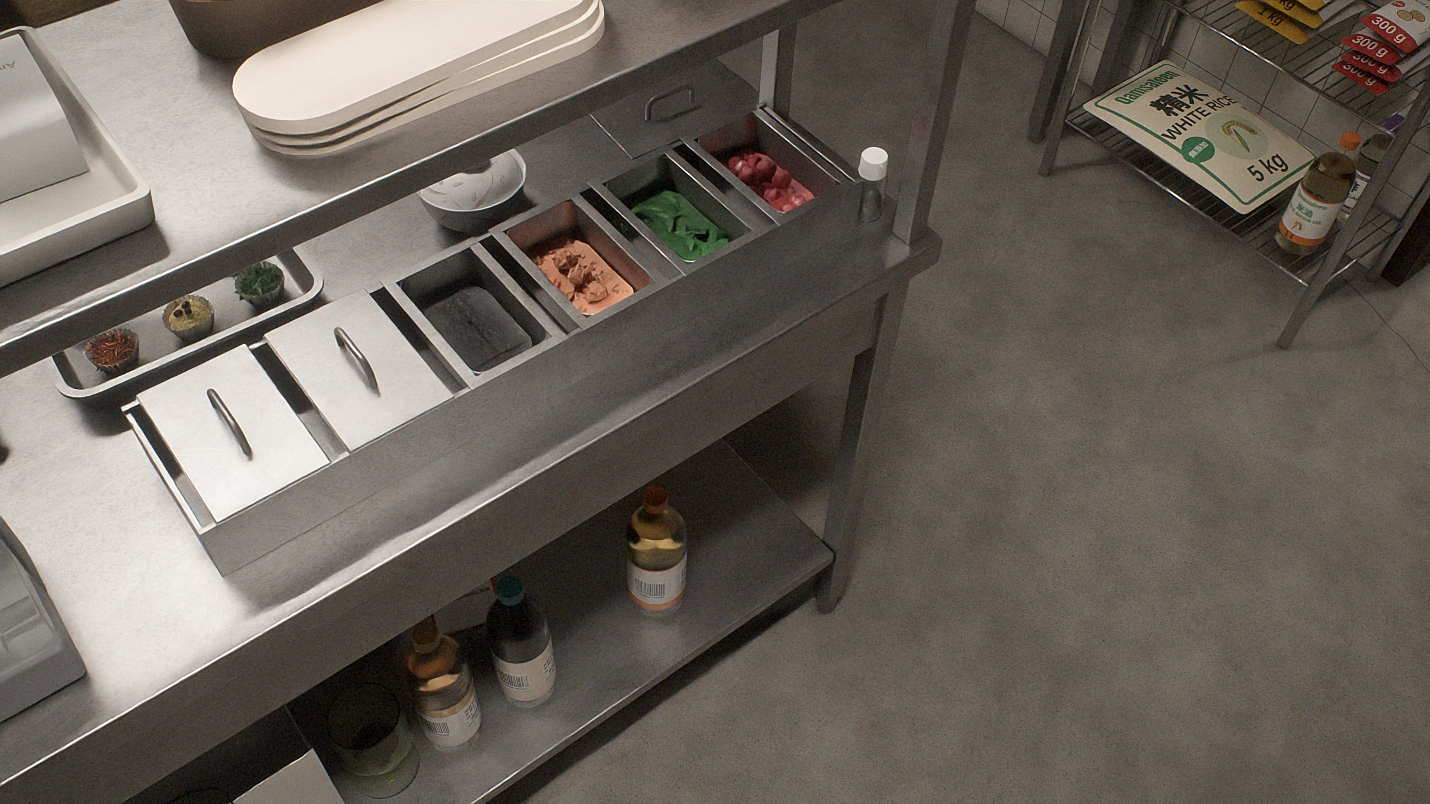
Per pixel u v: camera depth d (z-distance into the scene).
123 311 0.764
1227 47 2.633
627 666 1.768
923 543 2.151
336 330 1.150
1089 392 2.378
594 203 1.354
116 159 0.789
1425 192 2.400
